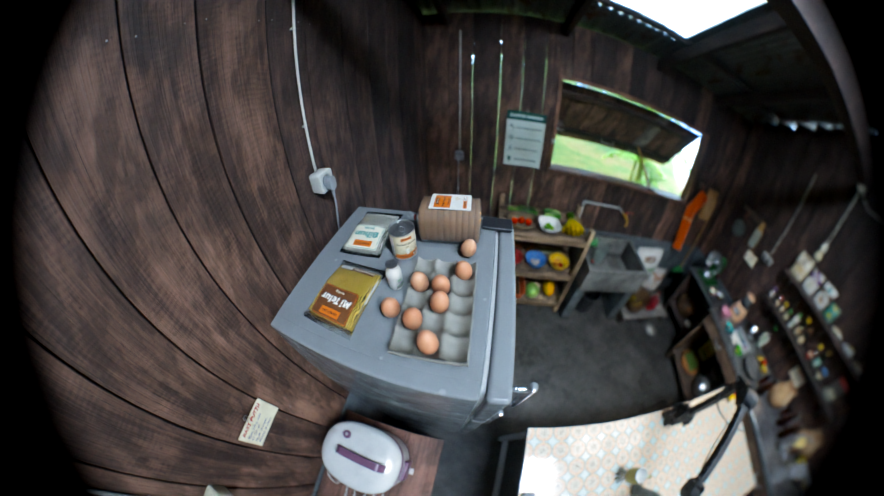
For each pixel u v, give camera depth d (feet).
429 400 1.287
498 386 1.131
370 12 2.011
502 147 5.316
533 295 6.436
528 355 5.548
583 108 4.787
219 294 0.941
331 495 1.355
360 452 1.582
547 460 1.794
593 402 4.050
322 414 1.995
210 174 0.827
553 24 3.198
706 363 3.128
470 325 1.404
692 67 2.191
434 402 1.307
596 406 3.932
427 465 2.005
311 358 1.542
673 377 3.672
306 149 1.779
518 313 6.721
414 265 1.936
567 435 2.036
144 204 0.359
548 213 5.613
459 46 4.010
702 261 4.728
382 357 1.270
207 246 0.855
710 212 3.999
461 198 2.076
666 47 2.218
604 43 3.066
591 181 5.216
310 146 1.793
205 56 0.489
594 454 1.665
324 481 1.513
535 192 5.830
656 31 1.957
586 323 6.129
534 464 1.784
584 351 5.364
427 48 4.142
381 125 3.202
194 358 0.614
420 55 4.120
